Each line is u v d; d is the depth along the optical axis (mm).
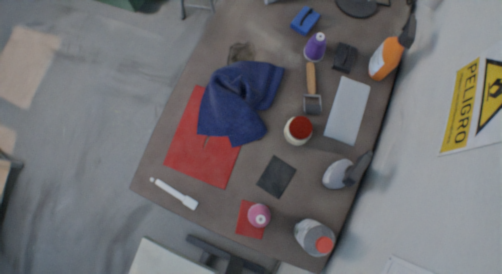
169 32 1939
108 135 1831
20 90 1883
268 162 910
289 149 916
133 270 968
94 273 1691
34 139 1825
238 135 917
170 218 1757
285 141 920
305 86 946
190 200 888
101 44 1930
